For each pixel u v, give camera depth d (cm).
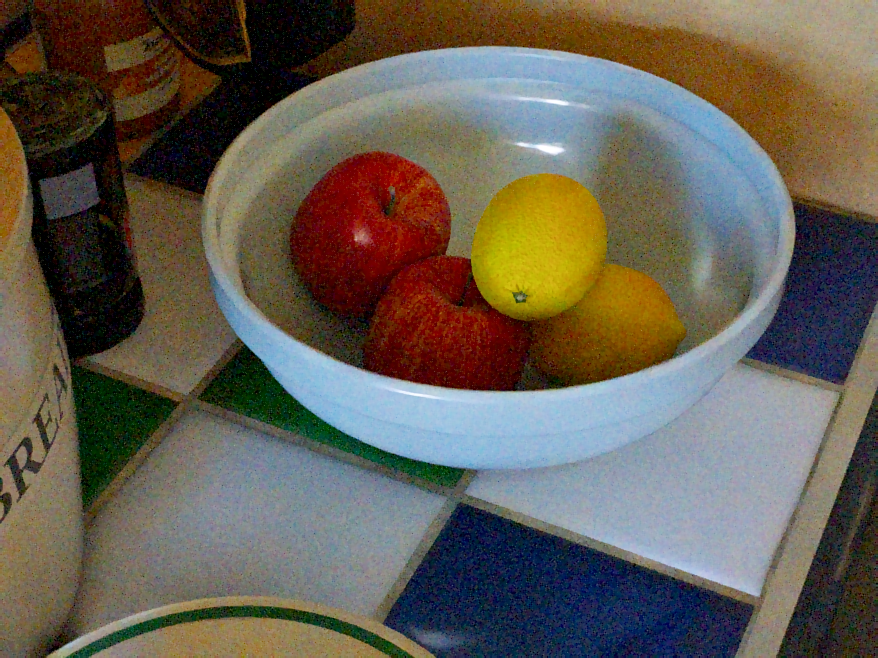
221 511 62.8
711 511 62.7
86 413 67.4
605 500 63.2
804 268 75.1
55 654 55.0
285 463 65.0
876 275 74.7
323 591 59.6
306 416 67.2
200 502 63.2
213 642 55.6
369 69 70.6
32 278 50.9
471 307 63.1
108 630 55.9
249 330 57.4
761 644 57.4
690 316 66.7
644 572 60.3
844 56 73.9
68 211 64.7
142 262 75.6
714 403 67.7
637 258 70.7
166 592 59.6
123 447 65.7
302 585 59.8
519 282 58.6
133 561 60.8
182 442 65.9
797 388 68.4
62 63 80.8
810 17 73.4
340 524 62.3
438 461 57.9
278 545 61.4
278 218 68.5
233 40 69.5
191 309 72.8
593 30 79.5
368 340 63.5
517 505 63.1
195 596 59.4
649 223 70.9
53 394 52.2
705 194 68.4
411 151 73.1
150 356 70.3
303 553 61.1
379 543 61.5
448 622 58.4
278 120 68.0
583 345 62.5
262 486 63.9
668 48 78.1
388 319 61.9
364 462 65.2
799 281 74.3
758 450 65.4
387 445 58.0
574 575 60.2
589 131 72.2
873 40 72.6
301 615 56.4
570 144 72.9
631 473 64.4
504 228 59.1
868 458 64.9
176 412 67.6
